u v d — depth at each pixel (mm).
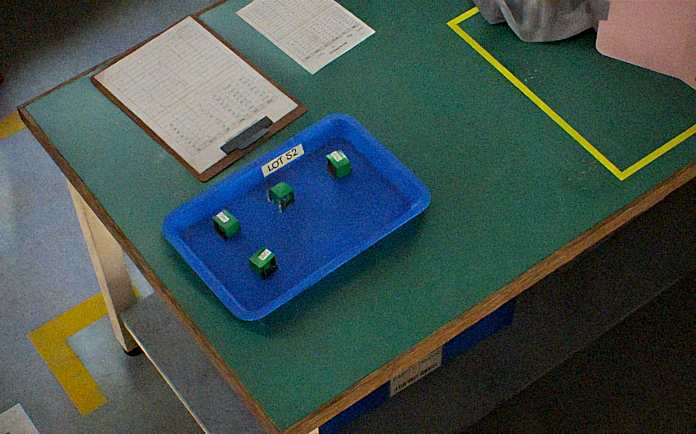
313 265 2129
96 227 2558
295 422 1966
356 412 2581
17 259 3089
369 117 2312
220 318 2077
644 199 2191
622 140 2265
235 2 2489
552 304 2747
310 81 2366
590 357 2889
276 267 2114
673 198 2899
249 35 2437
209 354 2054
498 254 2133
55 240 3118
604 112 2303
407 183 2193
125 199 2222
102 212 2207
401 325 2060
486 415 2813
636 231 2850
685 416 2797
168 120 2315
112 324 2867
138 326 2745
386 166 2221
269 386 2003
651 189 2201
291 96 2342
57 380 2894
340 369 2017
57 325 2978
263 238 2163
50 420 2837
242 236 2167
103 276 2673
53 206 3177
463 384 2643
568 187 2209
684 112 2298
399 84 2355
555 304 2747
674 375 2856
